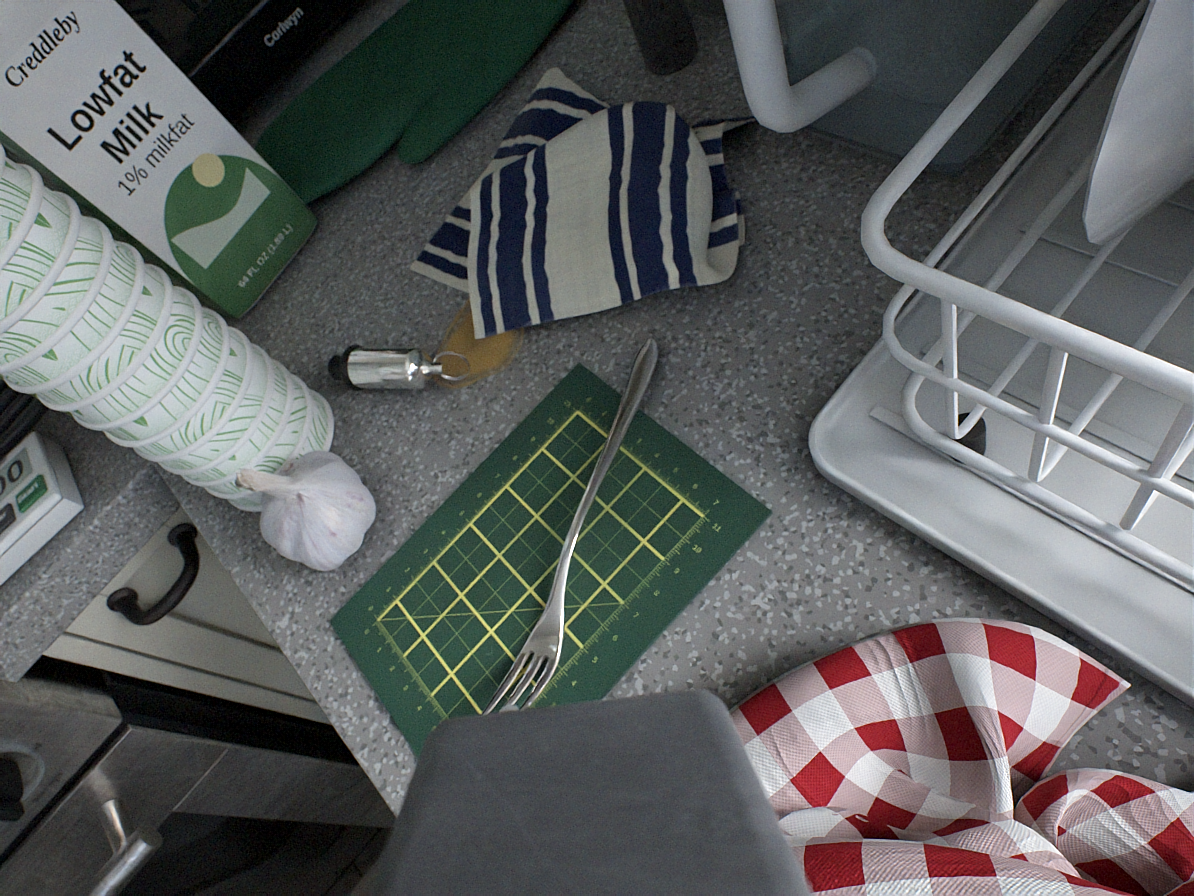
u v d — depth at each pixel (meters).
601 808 0.061
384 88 0.557
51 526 0.485
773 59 0.293
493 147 0.504
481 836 0.059
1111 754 0.247
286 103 0.631
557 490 0.366
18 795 0.522
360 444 0.429
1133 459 0.279
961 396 0.313
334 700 0.362
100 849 0.620
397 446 0.419
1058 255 0.324
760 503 0.326
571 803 0.062
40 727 0.532
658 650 0.316
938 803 0.232
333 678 0.368
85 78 0.400
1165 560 0.241
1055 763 0.252
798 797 0.245
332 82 0.583
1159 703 0.249
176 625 0.615
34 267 0.294
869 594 0.296
